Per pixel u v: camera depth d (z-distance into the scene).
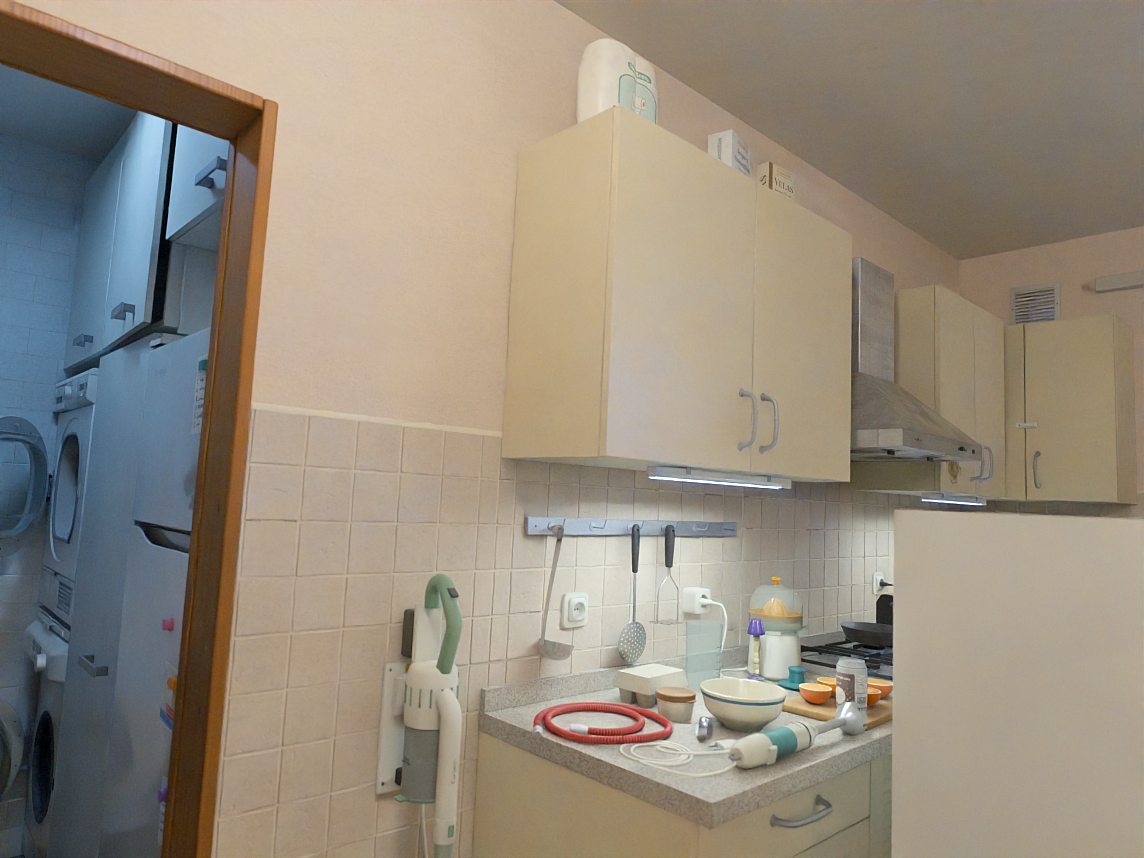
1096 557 1.103
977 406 2.836
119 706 1.786
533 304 1.684
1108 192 2.834
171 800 1.343
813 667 2.252
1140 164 2.602
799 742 1.432
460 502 1.636
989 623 1.202
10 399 2.756
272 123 1.372
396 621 1.520
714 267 1.744
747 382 1.815
